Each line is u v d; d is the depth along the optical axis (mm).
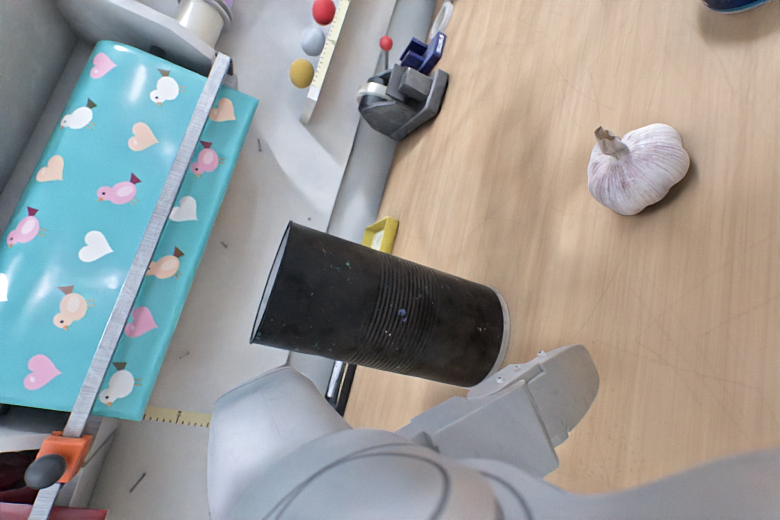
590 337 249
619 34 313
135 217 518
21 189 593
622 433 212
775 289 170
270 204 736
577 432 237
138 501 612
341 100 814
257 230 722
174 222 535
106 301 497
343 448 69
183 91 556
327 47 696
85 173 503
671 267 216
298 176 762
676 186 228
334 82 811
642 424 204
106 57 531
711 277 195
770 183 185
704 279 198
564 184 318
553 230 313
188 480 641
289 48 781
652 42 279
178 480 635
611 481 209
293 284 256
